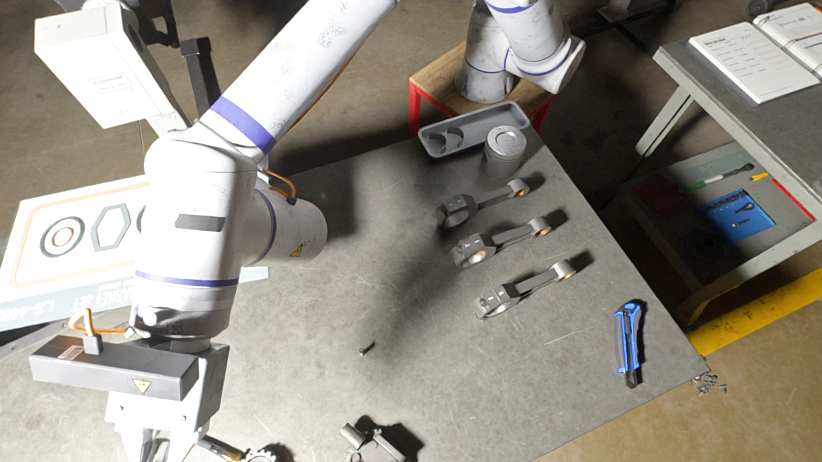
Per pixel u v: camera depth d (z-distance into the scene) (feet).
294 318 2.724
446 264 2.936
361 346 2.645
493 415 2.464
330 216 3.107
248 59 7.968
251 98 1.913
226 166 1.379
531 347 2.664
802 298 5.816
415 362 2.603
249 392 2.498
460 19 8.703
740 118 3.687
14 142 6.869
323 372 2.563
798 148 3.531
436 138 3.474
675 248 5.269
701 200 5.637
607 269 2.943
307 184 3.244
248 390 2.503
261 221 1.567
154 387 1.128
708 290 4.988
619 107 7.552
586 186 6.678
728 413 5.066
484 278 2.890
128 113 3.419
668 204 5.536
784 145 3.544
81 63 2.973
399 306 2.779
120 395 1.380
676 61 4.045
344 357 2.609
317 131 7.123
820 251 6.188
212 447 2.302
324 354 2.616
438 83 4.731
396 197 3.202
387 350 2.636
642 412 5.051
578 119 7.387
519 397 2.516
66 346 1.157
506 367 2.600
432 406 2.481
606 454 4.823
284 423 2.420
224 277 1.420
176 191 1.327
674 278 5.925
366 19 2.109
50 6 8.627
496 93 4.496
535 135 3.540
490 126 3.566
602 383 2.566
